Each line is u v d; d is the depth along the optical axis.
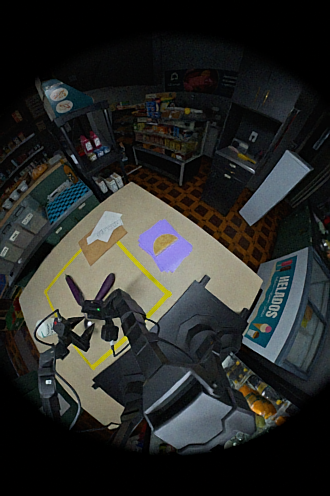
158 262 0.506
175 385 0.067
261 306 0.809
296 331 0.346
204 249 0.573
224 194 1.365
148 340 0.137
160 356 0.112
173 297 0.479
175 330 0.390
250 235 1.583
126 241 0.584
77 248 0.561
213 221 1.663
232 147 0.980
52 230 0.650
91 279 0.496
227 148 1.039
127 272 0.520
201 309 0.426
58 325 0.175
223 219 1.685
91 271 0.512
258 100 0.331
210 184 1.406
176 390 0.065
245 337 0.689
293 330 0.364
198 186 1.983
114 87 1.004
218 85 0.998
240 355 0.585
